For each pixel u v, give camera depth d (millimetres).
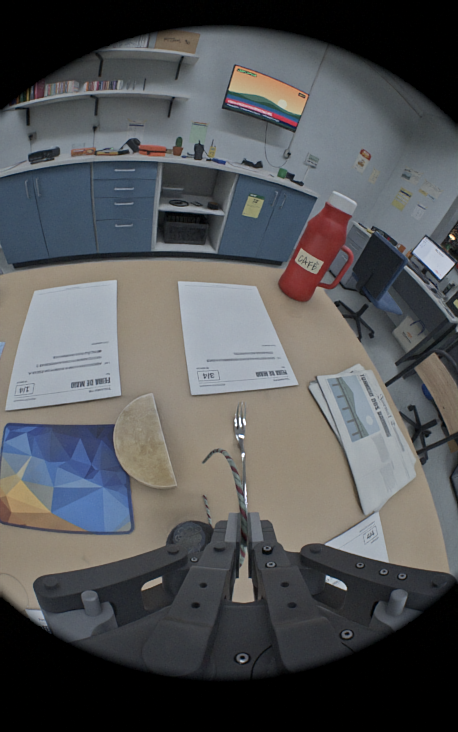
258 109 1126
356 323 1872
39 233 1225
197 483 273
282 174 1550
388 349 1939
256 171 1429
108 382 324
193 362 387
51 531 175
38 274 426
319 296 640
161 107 1079
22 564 130
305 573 53
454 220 1386
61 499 206
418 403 1590
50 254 1409
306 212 1716
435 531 255
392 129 1275
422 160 1335
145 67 727
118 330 390
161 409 325
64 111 815
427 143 1156
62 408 280
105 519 210
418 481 332
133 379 342
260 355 434
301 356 463
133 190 1255
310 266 498
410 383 1725
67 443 252
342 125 1337
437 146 1064
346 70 777
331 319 581
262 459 314
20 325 336
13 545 140
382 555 229
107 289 442
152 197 1351
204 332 436
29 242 1240
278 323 508
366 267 1485
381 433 379
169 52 575
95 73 638
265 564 55
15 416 245
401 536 252
